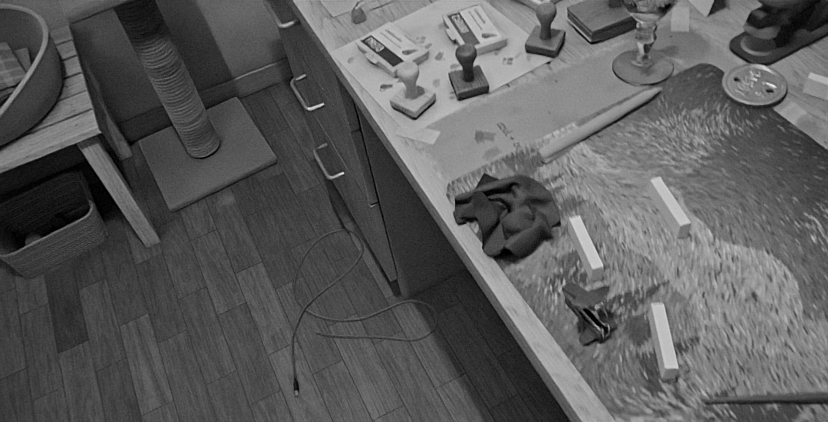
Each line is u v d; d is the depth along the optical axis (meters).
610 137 0.844
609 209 0.779
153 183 1.965
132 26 1.634
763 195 0.766
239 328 1.639
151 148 2.018
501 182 0.785
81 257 1.830
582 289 0.686
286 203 1.860
